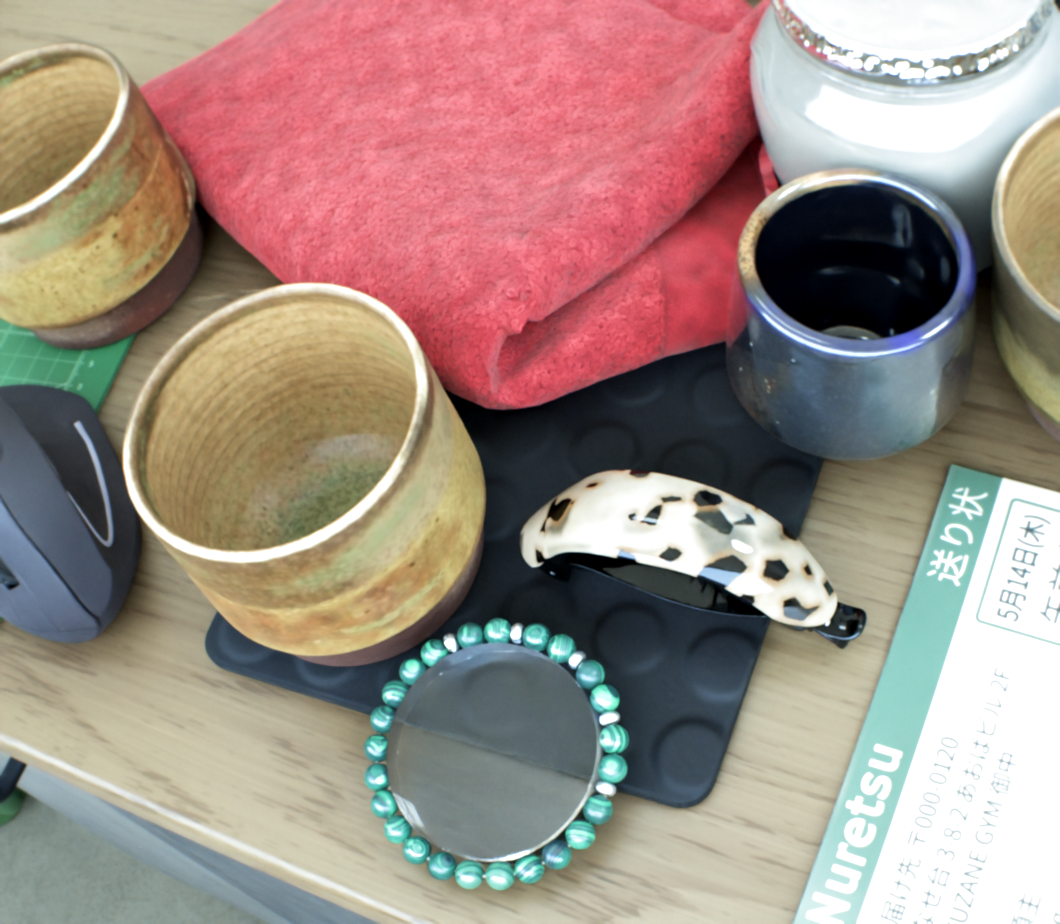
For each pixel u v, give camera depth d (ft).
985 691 1.248
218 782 1.371
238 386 1.335
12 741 1.441
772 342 1.192
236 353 1.301
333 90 1.612
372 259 1.447
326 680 1.377
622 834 1.269
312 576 1.169
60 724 1.436
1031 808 1.196
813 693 1.289
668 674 1.308
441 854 1.251
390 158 1.511
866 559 1.334
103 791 1.403
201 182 1.612
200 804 1.365
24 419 1.544
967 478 1.339
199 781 1.376
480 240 1.383
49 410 1.558
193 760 1.387
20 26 1.985
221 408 1.338
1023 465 1.342
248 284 1.639
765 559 1.199
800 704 1.287
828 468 1.382
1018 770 1.212
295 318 1.285
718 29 1.611
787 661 1.307
